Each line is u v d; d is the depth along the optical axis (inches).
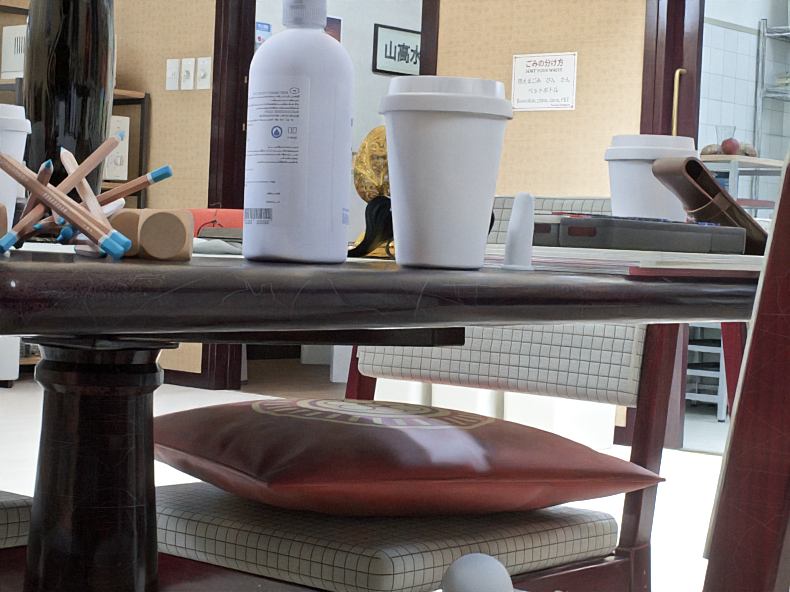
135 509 57.10
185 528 67.14
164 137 258.18
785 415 30.37
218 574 66.72
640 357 73.85
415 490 63.46
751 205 241.08
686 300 49.89
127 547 56.84
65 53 73.93
